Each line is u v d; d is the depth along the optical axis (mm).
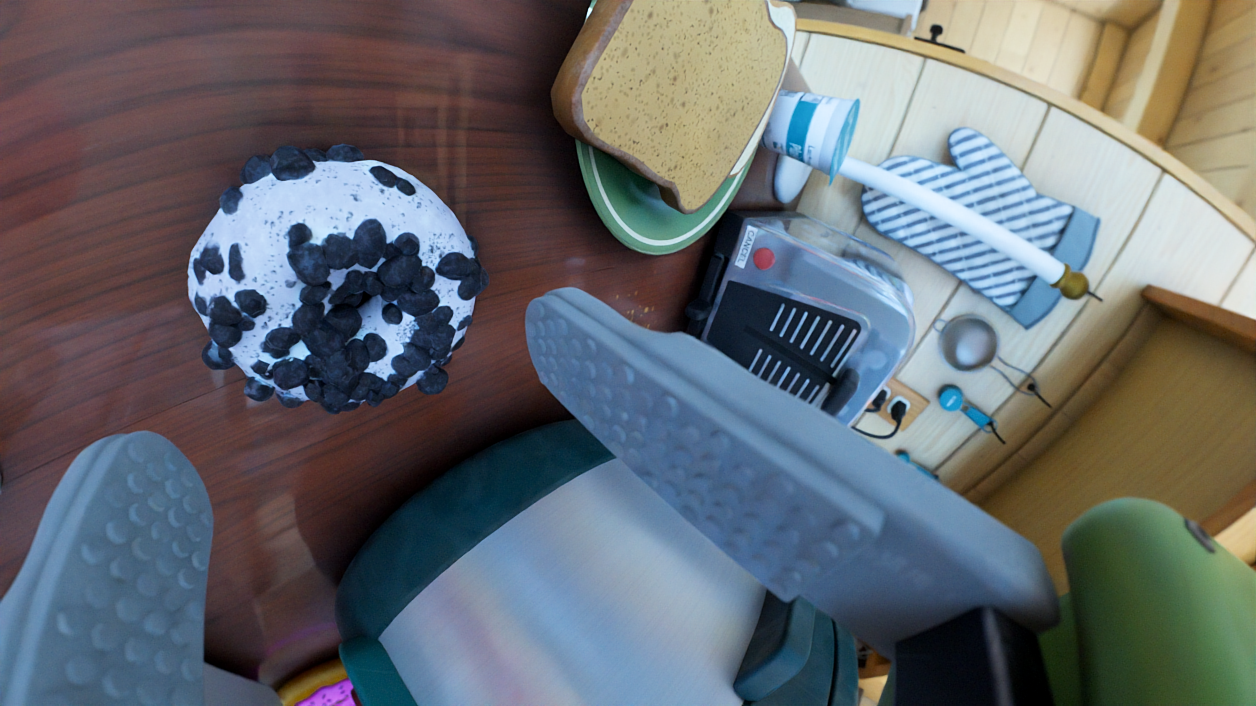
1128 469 123
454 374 138
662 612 109
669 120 105
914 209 296
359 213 55
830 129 178
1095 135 133
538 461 157
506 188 109
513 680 82
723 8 79
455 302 88
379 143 68
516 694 79
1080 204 172
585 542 129
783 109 195
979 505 334
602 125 89
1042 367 251
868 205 335
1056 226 191
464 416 156
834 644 108
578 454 173
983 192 238
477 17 64
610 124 90
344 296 65
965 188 249
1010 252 193
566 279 163
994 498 310
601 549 128
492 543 119
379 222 59
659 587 119
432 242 73
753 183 270
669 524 155
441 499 127
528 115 98
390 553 109
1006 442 303
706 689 85
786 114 195
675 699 81
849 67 300
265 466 79
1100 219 152
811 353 226
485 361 149
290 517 93
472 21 64
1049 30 571
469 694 78
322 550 113
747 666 88
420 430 137
